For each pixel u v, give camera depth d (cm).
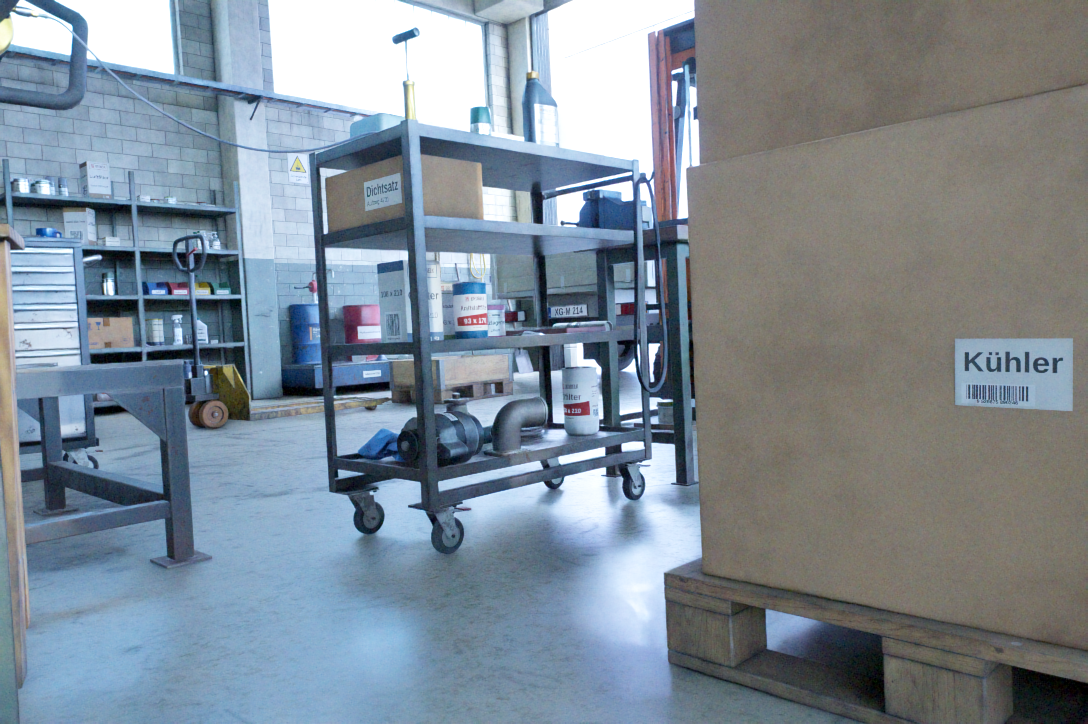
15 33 686.9
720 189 121.2
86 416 345.4
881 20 105.2
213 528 242.5
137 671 138.1
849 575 111.4
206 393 534.5
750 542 121.5
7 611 77.4
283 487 304.9
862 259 107.4
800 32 113.3
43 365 275.3
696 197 124.1
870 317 107.2
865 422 108.5
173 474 204.5
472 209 206.2
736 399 121.6
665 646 137.2
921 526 104.5
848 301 109.0
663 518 227.1
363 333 858.2
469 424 209.3
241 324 788.1
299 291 852.8
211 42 790.7
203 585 185.4
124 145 735.3
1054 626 95.1
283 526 240.4
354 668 134.5
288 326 844.0
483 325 227.5
